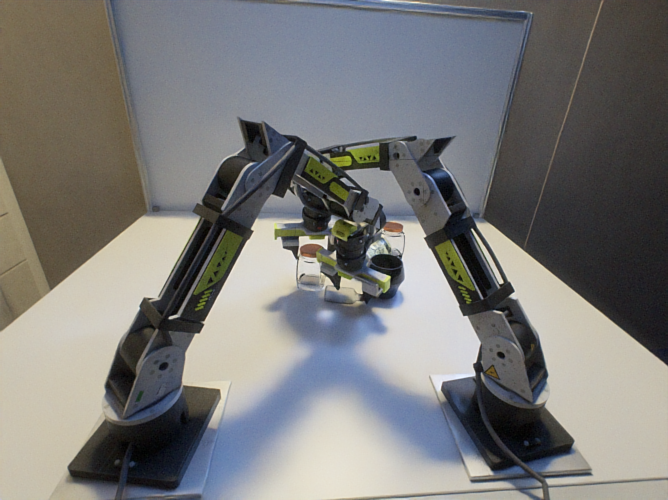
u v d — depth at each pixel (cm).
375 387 59.7
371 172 130.3
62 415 51.8
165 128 117.2
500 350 48.0
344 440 50.6
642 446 52.3
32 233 143.7
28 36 114.4
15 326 68.6
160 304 46.4
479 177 135.1
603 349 72.0
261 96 115.5
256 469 46.2
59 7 111.8
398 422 53.8
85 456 44.2
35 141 128.5
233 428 51.4
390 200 136.0
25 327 68.5
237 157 46.6
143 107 113.8
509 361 47.5
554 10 123.8
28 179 134.2
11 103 122.5
